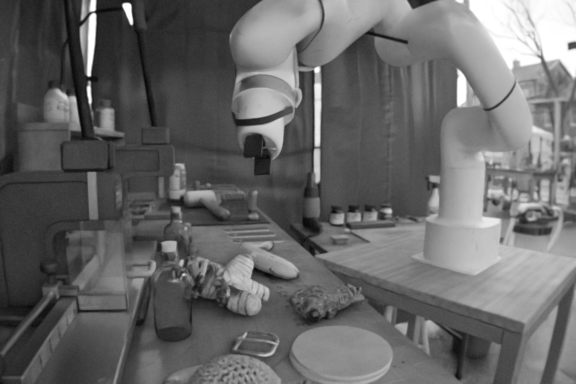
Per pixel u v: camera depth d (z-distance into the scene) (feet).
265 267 1.833
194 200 3.704
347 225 5.340
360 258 2.223
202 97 5.459
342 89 5.913
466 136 1.913
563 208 17.352
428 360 1.046
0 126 2.056
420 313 1.684
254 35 1.314
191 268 1.486
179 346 1.143
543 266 1.920
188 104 5.403
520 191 20.858
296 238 5.997
